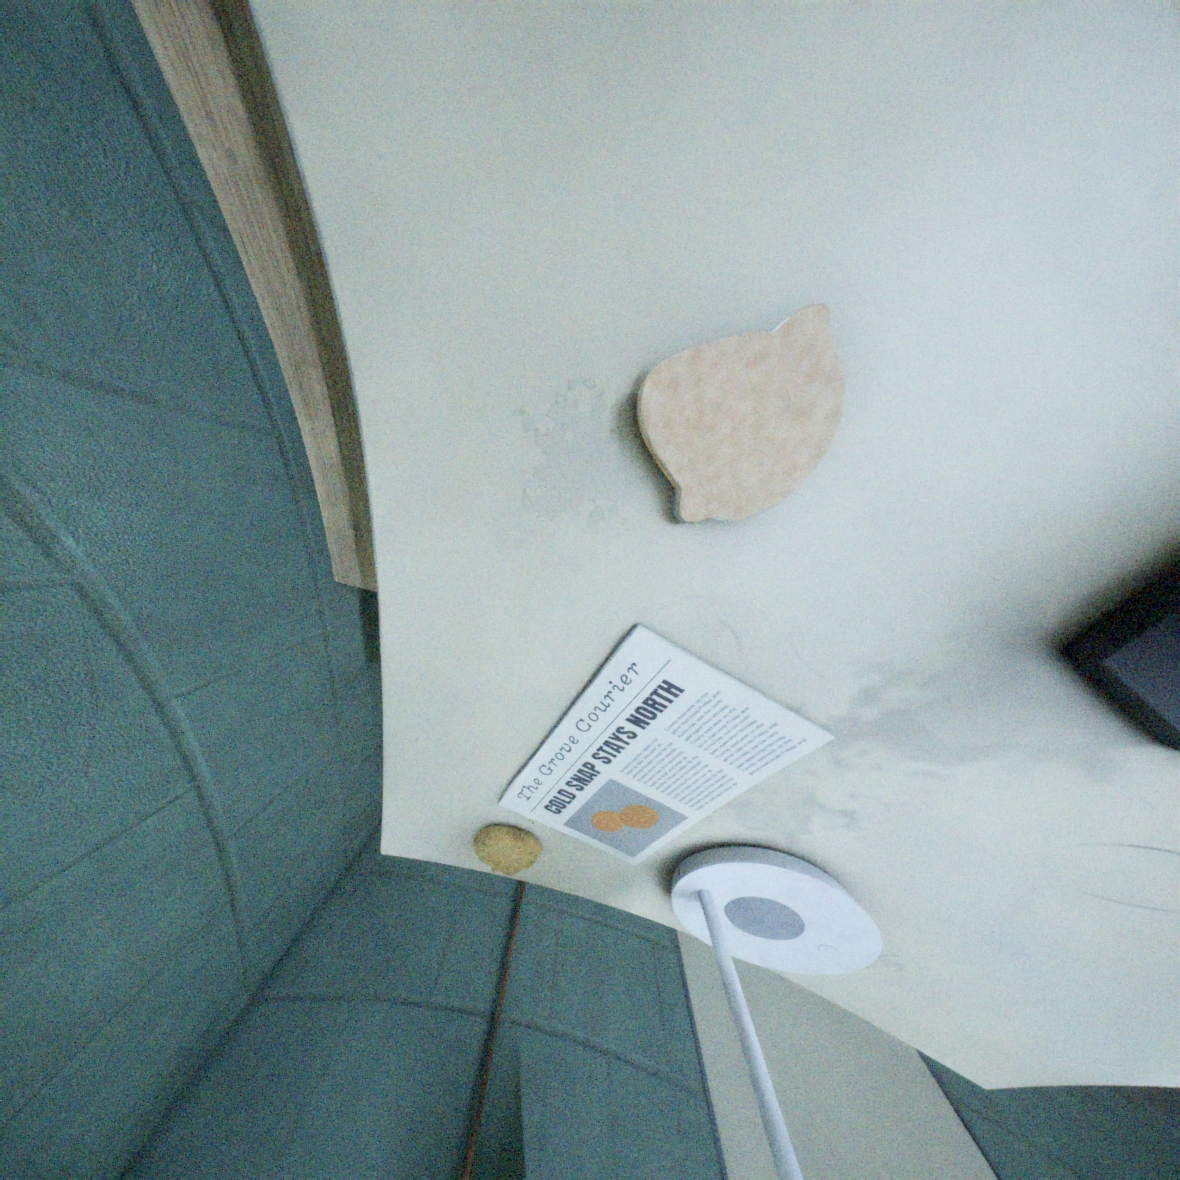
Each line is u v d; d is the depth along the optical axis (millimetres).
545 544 174
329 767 806
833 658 194
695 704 215
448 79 114
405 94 116
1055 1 108
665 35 108
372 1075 878
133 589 395
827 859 290
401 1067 889
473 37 111
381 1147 835
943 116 112
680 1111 967
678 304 125
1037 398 136
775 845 292
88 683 398
